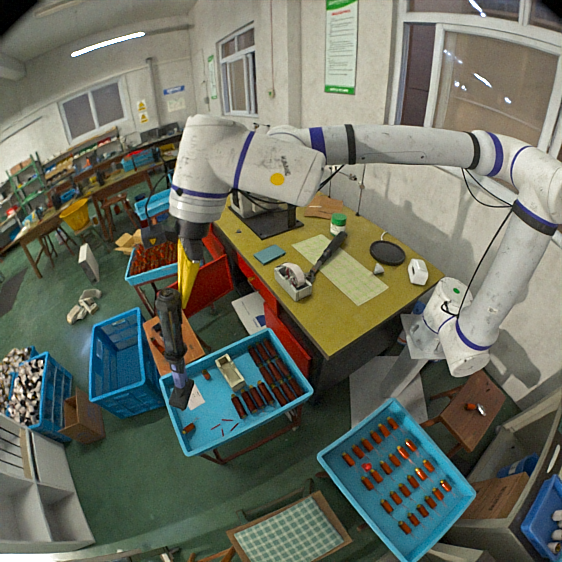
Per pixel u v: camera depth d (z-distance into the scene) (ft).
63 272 7.941
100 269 7.829
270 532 2.109
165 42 9.014
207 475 3.812
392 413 2.933
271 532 2.109
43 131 8.195
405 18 2.392
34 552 1.232
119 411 4.113
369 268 3.577
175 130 13.940
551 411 2.640
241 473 3.880
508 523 1.303
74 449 3.693
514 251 1.325
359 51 3.710
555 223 0.962
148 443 4.109
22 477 1.878
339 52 4.097
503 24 1.143
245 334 5.918
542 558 0.777
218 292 5.805
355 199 6.830
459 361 2.207
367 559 2.691
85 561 1.026
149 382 4.113
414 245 5.768
